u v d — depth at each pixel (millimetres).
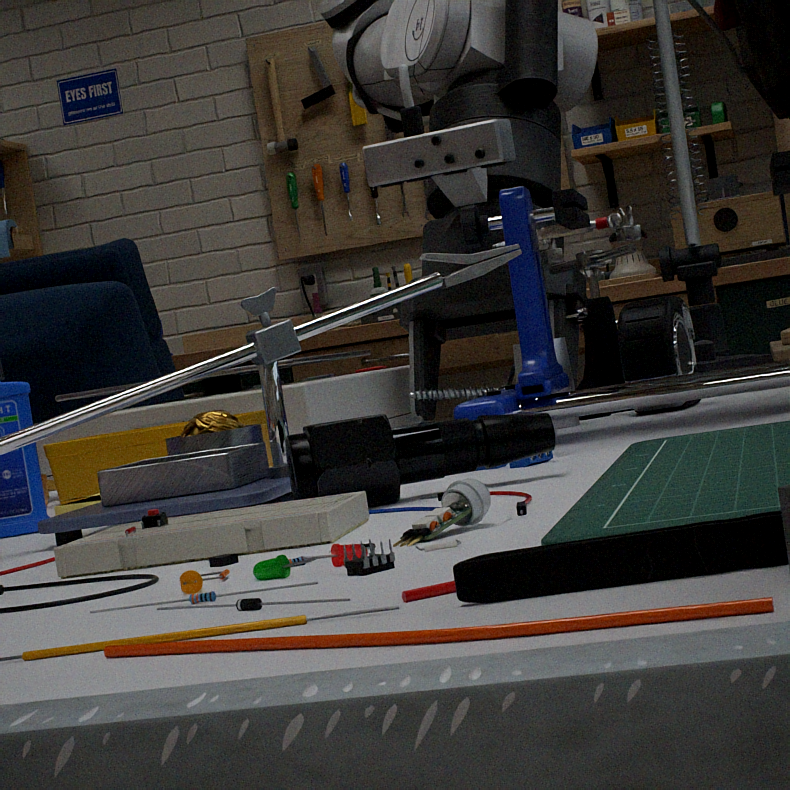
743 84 4473
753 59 1551
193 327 4900
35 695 283
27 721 259
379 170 1004
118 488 607
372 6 1310
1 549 622
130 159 4916
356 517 493
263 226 4828
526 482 561
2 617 404
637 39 4455
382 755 238
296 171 4758
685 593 285
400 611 315
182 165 4877
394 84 1241
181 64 4858
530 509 469
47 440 943
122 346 1949
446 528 453
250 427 669
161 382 604
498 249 659
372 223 4713
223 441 661
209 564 454
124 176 4923
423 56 1085
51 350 1905
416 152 992
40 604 410
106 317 1911
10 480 680
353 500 493
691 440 595
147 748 247
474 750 235
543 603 298
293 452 549
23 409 684
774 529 299
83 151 4950
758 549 300
